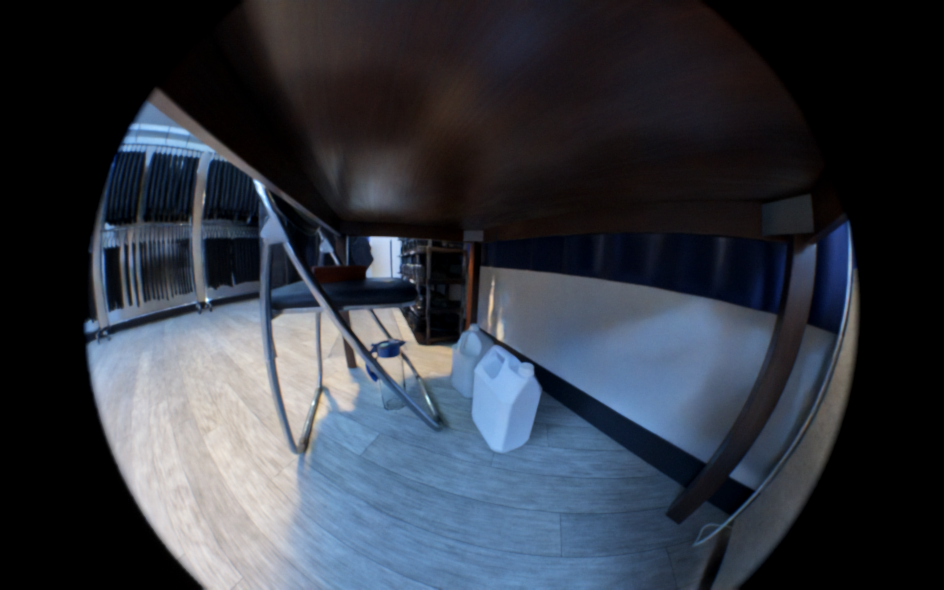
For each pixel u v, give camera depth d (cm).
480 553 22.8
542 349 81.4
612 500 30.3
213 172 97.1
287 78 7.2
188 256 101.3
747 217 14.4
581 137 18.3
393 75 10.7
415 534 25.7
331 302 32.6
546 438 53.9
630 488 31.9
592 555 19.1
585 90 10.9
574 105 13.3
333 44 5.8
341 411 58.1
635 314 46.6
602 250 51.7
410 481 38.3
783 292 10.5
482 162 29.2
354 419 55.8
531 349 87.6
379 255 229.9
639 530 20.8
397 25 5.7
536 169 29.6
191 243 105.7
